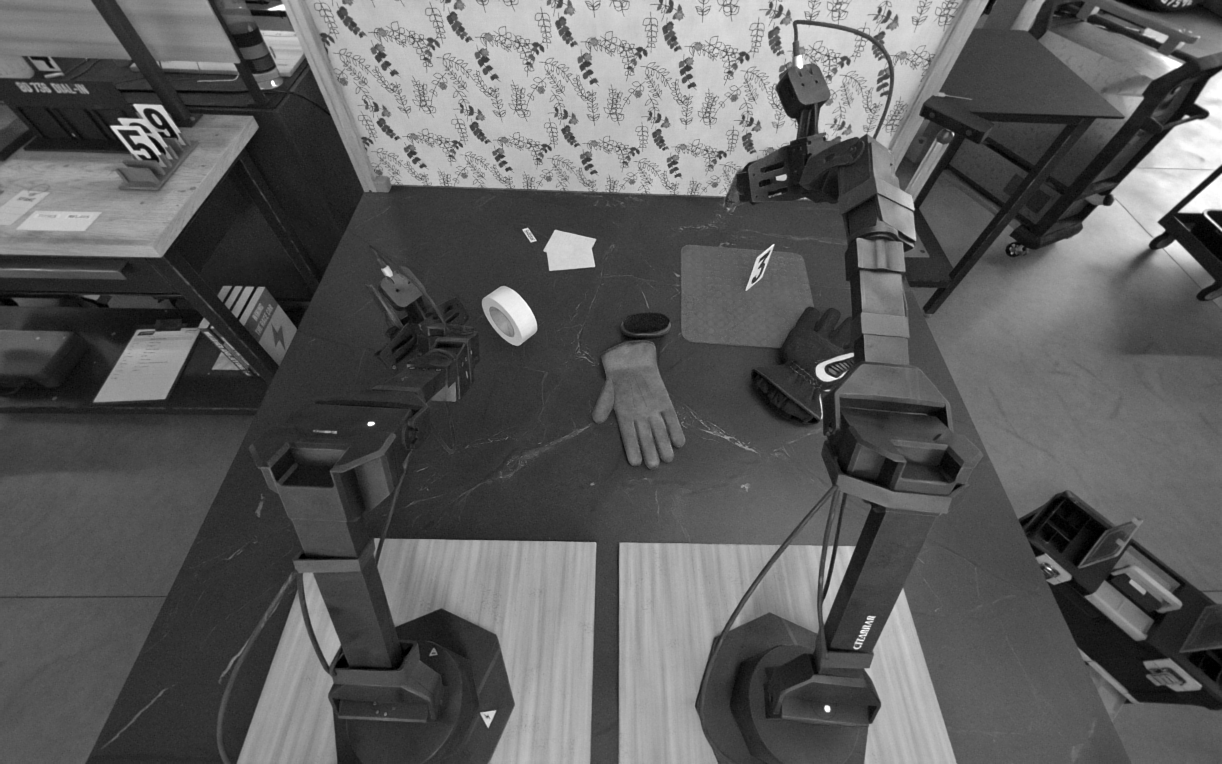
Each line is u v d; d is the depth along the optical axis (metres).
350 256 1.075
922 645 0.681
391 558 0.710
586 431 0.852
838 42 0.960
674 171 1.186
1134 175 2.903
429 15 0.927
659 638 0.664
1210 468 1.809
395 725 0.533
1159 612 1.252
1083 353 2.102
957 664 0.670
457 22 0.936
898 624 0.686
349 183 1.693
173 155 1.117
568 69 1.002
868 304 0.466
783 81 0.561
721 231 1.169
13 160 1.113
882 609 0.438
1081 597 1.295
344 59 0.989
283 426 0.373
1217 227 2.240
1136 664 1.278
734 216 1.204
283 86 1.383
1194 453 1.843
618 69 1.001
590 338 0.969
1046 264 2.421
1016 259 2.434
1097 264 2.435
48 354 1.553
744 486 0.805
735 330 0.991
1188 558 1.616
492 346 0.949
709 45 0.965
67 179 1.082
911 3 0.907
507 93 1.041
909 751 0.604
